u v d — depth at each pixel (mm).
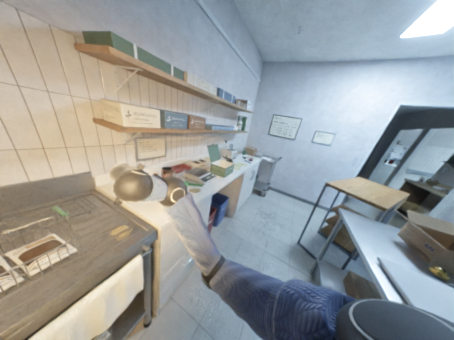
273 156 3182
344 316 191
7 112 634
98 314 530
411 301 622
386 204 1321
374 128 2354
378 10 1425
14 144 668
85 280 513
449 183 3065
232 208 2142
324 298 224
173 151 1440
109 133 930
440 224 1042
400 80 2128
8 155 666
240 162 2097
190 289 1238
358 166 2564
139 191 313
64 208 775
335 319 205
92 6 741
